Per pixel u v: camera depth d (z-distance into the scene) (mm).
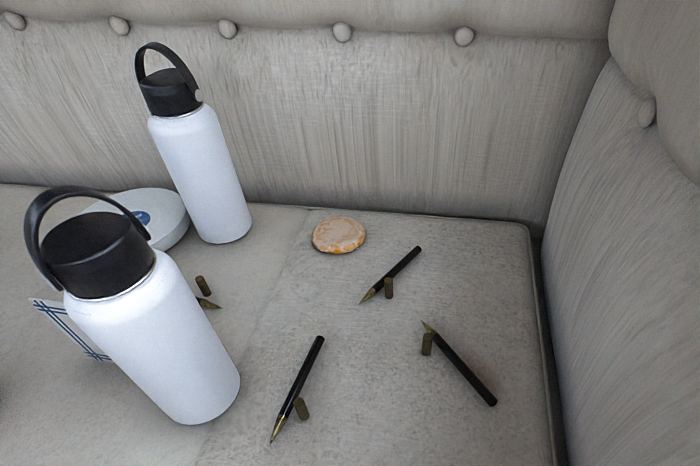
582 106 575
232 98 631
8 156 784
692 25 293
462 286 604
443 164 668
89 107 676
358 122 632
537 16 497
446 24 533
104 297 309
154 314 332
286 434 456
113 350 342
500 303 582
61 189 279
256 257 648
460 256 646
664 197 327
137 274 317
